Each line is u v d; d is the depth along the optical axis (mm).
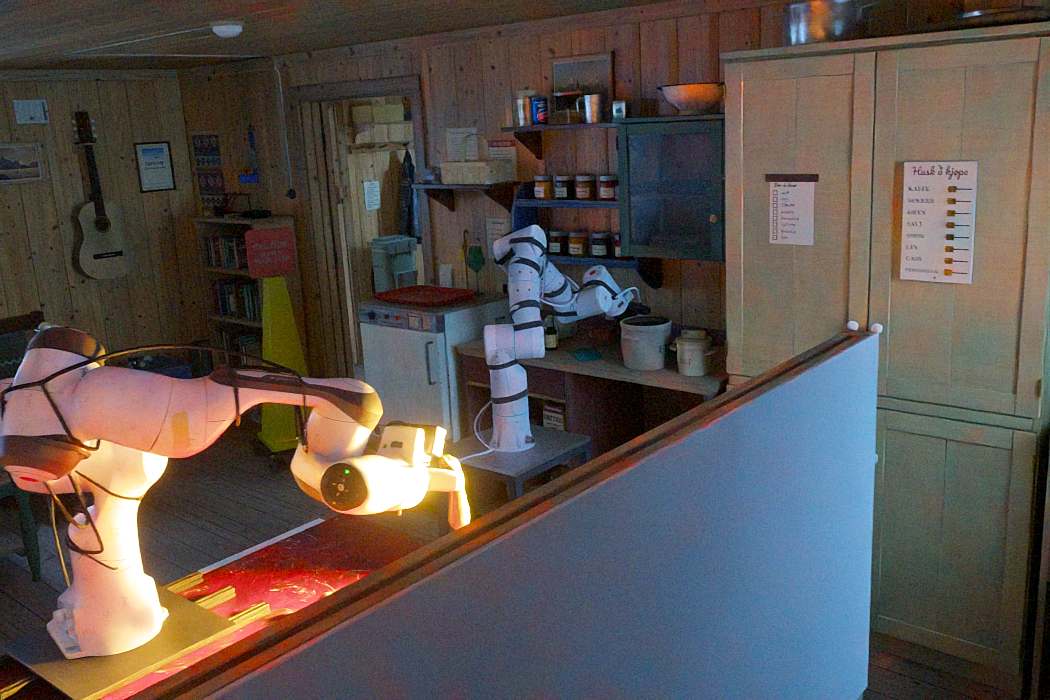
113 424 1285
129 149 5940
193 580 1959
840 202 2968
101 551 1601
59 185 5649
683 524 989
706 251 3484
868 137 2863
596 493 859
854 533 1382
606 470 898
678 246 3695
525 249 3369
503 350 3214
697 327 3946
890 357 2967
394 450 1512
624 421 4124
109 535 1636
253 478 5161
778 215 3109
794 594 1235
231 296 5828
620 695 929
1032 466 2748
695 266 3912
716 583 1061
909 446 2987
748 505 1102
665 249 3598
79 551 1626
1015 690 2944
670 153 3506
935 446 2933
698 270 3907
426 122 4752
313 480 1420
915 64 2733
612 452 945
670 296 4022
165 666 1666
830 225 3005
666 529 963
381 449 1522
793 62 2966
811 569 1270
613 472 892
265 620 1804
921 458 2970
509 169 4414
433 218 4863
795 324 3154
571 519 833
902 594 3106
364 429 1451
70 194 5703
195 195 6295
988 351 2773
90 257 5689
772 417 1126
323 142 5527
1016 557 2836
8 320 5444
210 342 5982
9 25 3387
